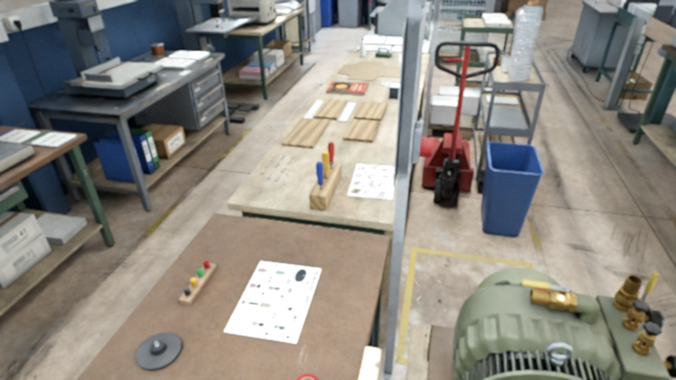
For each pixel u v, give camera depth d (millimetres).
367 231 1746
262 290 1327
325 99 2736
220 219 1648
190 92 3585
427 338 1697
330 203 1765
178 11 4202
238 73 5431
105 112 2762
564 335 1033
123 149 3023
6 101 2657
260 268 1411
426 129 4089
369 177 1937
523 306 1110
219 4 4176
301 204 1762
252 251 1485
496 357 1032
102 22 3023
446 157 3227
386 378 2000
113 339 1180
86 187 2600
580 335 1042
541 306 1107
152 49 3925
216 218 1654
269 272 1394
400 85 1204
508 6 8916
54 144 2348
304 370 1090
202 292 1324
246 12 4930
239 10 4936
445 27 6080
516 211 2757
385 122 2460
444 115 4090
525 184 2630
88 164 3434
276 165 2030
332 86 2952
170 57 3788
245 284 1351
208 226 1611
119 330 1205
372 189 1851
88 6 2865
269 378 1072
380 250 1480
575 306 1051
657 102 4183
